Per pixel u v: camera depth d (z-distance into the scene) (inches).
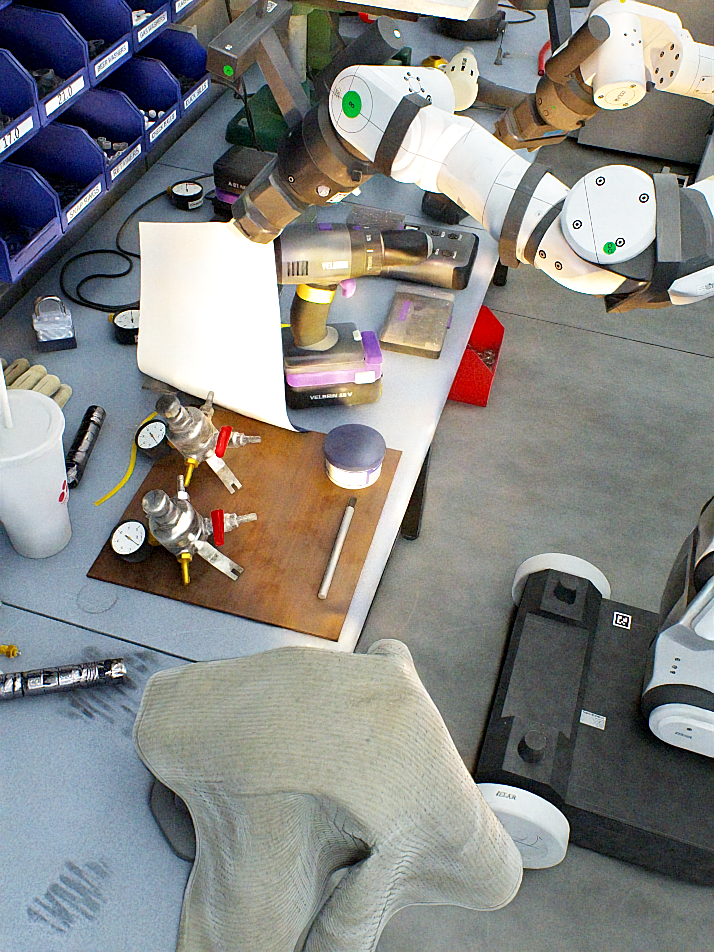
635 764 62.82
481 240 60.58
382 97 31.74
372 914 29.32
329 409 48.36
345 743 27.73
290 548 41.47
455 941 60.67
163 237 44.38
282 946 28.91
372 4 56.14
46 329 49.53
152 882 31.28
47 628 38.15
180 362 45.64
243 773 27.35
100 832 32.38
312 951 30.86
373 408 48.57
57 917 30.37
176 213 61.16
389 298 55.55
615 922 61.97
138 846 32.10
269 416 45.26
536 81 78.61
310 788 26.63
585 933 61.39
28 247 39.10
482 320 100.02
